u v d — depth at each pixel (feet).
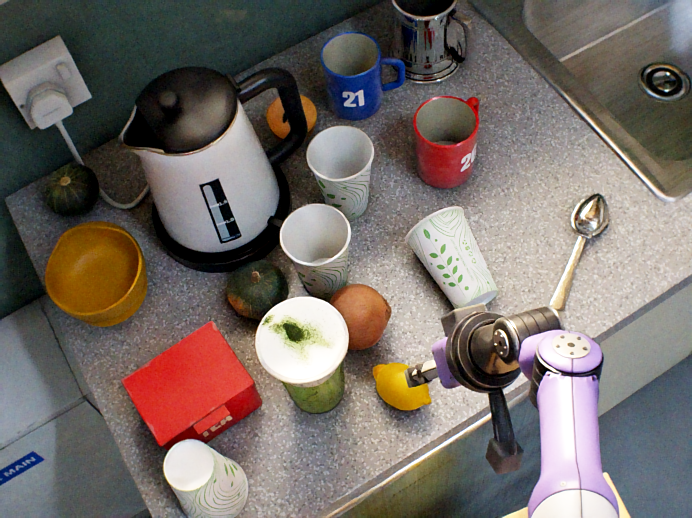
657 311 4.123
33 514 4.899
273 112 3.711
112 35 3.392
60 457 4.529
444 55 3.759
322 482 3.056
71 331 3.409
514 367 2.285
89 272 3.480
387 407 3.169
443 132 3.631
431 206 3.557
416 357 3.252
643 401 6.160
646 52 4.574
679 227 3.428
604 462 5.977
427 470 3.435
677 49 4.571
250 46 3.883
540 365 1.946
